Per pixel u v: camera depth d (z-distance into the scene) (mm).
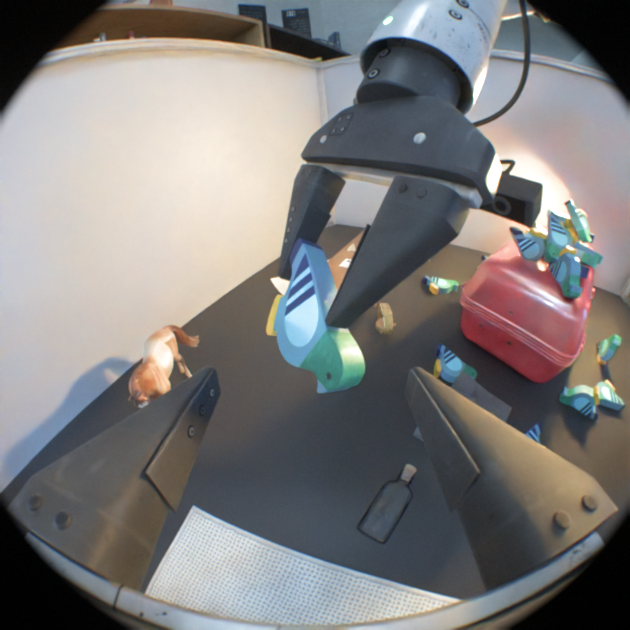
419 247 95
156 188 420
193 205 507
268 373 441
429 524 221
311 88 666
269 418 369
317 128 764
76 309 345
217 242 597
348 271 119
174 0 426
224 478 292
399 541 211
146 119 341
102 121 274
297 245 156
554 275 280
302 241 154
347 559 202
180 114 393
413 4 70
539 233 293
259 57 469
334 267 715
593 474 189
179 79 350
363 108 119
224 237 610
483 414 63
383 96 106
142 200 404
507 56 345
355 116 123
